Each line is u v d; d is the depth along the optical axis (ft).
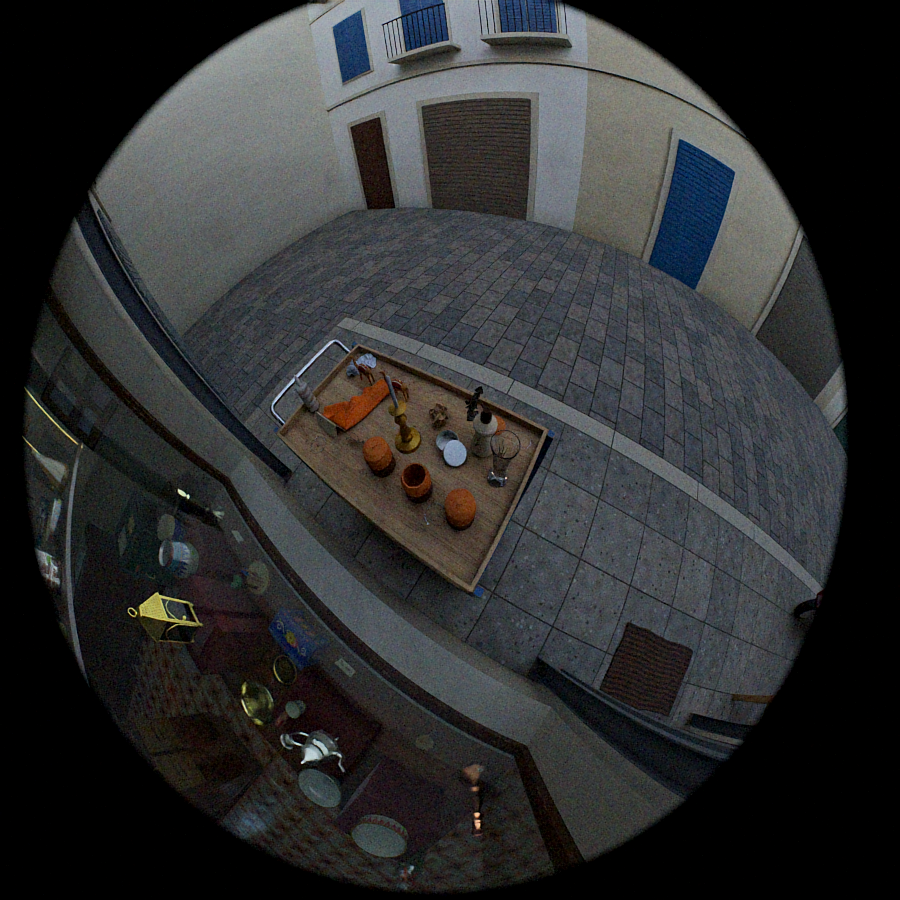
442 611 4.095
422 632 2.797
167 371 2.779
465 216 14.540
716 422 5.146
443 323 8.009
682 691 2.257
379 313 8.734
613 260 10.466
